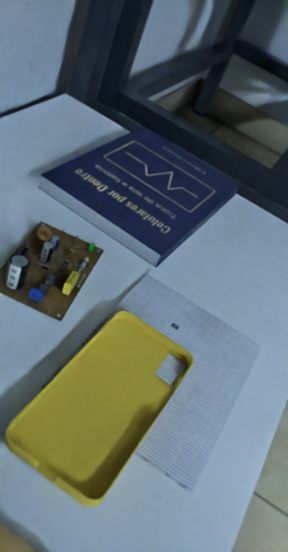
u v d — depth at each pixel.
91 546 0.306
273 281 0.561
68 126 0.655
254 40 1.243
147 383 0.399
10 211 0.499
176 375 0.416
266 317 0.513
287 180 0.756
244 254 0.580
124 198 0.551
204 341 0.455
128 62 0.766
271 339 0.492
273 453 0.650
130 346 0.420
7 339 0.391
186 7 1.008
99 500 0.313
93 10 0.647
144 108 0.778
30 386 0.369
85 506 0.316
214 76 1.274
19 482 0.318
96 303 0.449
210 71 1.273
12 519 0.302
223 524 0.343
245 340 0.473
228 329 0.476
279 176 0.756
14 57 0.626
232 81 1.311
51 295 0.434
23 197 0.521
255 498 0.596
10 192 0.520
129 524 0.322
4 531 0.282
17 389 0.364
